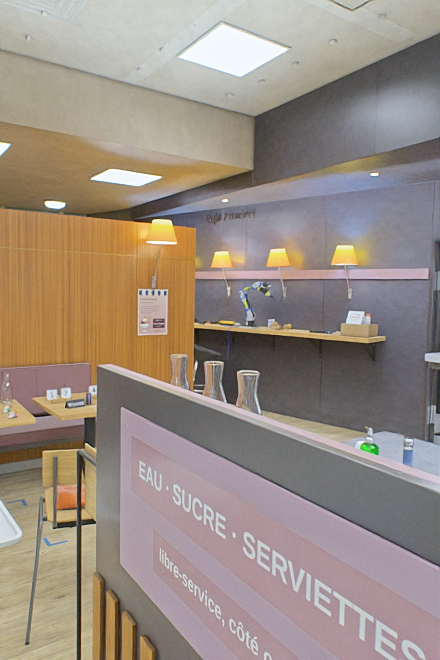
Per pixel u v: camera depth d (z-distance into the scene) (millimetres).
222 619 668
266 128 5072
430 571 412
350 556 482
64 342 4265
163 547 804
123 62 4035
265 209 6247
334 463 503
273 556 577
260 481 595
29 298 4081
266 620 591
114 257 4458
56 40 3699
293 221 5981
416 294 5047
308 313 5894
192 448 723
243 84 4415
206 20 3381
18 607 2370
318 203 5748
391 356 5245
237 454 640
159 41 3682
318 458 522
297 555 544
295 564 547
